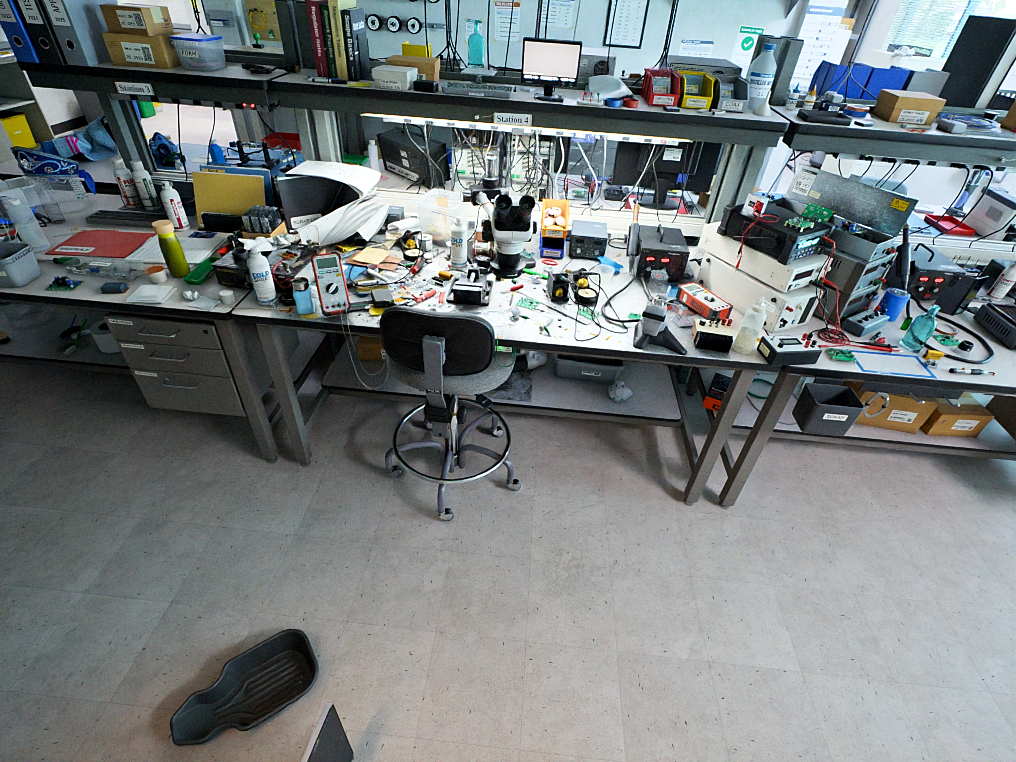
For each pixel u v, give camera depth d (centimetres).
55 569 181.8
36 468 215.7
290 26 195.8
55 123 574.2
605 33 443.4
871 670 170.8
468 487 220.9
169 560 186.9
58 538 191.2
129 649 162.7
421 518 207.2
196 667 159.8
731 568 197.6
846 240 176.0
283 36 198.0
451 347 160.0
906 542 211.6
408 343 162.3
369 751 145.4
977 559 207.1
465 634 172.3
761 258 177.5
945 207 297.5
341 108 184.9
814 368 165.0
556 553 198.3
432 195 234.6
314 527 201.2
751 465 201.4
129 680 155.9
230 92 184.5
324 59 183.6
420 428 247.1
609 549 201.0
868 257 172.0
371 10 447.7
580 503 217.6
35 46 180.2
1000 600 193.5
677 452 244.4
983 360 172.1
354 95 180.8
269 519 202.8
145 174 223.5
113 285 175.5
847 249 176.6
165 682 156.0
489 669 164.2
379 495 214.9
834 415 161.2
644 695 160.8
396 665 163.5
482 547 198.5
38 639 163.5
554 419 257.5
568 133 207.0
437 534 201.9
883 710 161.4
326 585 182.9
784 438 256.3
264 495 211.6
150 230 215.7
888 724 158.4
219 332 181.9
